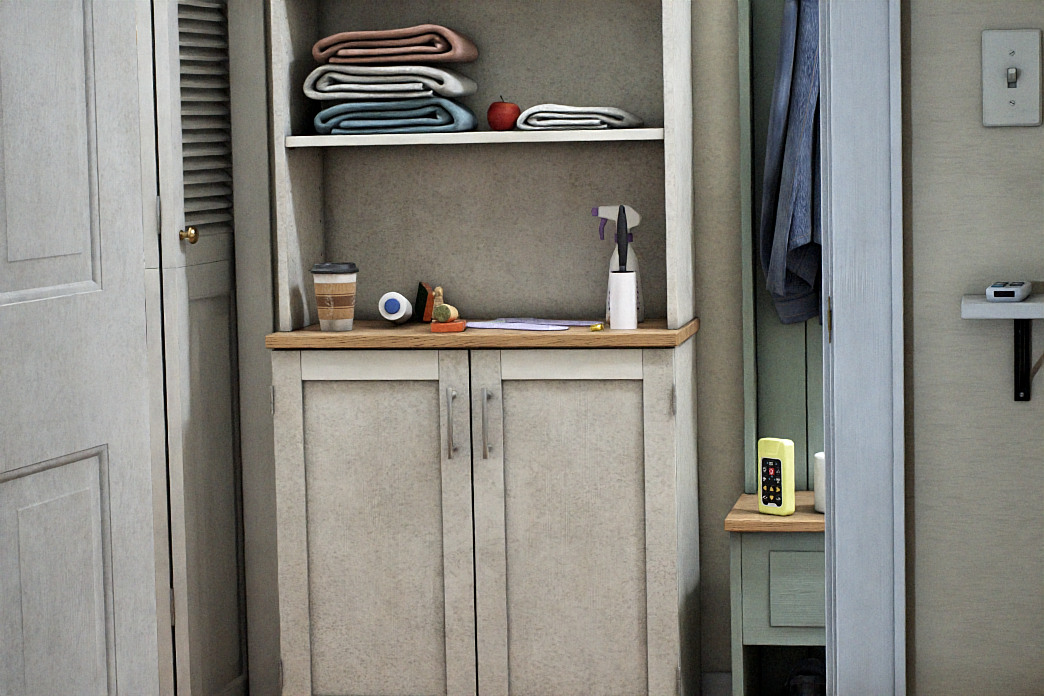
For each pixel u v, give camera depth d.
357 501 4.692
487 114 4.792
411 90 4.937
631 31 4.849
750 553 4.560
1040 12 3.064
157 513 4.830
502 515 4.637
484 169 4.926
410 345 4.630
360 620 4.712
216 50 5.032
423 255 4.964
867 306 3.116
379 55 4.907
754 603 4.567
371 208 4.974
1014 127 3.083
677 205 4.614
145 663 3.296
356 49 4.708
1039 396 3.107
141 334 3.279
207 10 4.979
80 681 3.127
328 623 4.724
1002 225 3.096
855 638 3.156
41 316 3.024
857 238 3.110
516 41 4.891
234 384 5.098
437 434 4.653
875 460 3.131
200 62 4.952
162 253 4.782
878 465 3.131
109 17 3.186
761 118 4.816
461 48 4.697
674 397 4.554
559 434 4.611
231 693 5.064
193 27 4.876
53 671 3.060
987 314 2.960
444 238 4.953
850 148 3.102
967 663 3.153
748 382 4.814
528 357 4.602
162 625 4.849
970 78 3.087
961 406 3.126
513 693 4.672
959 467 3.133
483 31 4.901
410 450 4.665
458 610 4.669
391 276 4.979
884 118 3.091
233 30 5.001
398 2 4.926
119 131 3.215
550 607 4.644
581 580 4.629
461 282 4.955
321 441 4.694
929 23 3.089
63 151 3.076
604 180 4.885
